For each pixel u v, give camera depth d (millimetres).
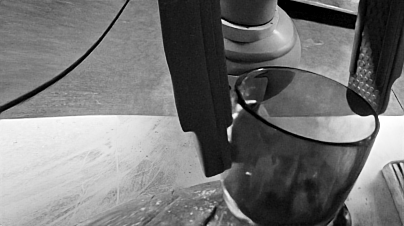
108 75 1137
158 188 195
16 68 1067
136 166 198
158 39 1426
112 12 1427
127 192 184
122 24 1390
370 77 129
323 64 1896
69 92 1037
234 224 139
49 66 1097
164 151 219
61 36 1212
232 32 423
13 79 1037
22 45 1137
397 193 270
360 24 124
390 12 105
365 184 281
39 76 1060
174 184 204
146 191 189
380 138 341
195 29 58
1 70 1053
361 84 135
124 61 1224
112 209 145
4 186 181
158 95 1186
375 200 272
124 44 1297
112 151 199
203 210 142
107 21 1365
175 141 231
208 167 80
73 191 180
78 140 199
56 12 1300
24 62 1089
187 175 214
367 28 122
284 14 560
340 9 2136
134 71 1210
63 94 1027
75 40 1217
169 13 53
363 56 129
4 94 998
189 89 64
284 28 520
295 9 2312
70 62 1130
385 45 112
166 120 241
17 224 171
